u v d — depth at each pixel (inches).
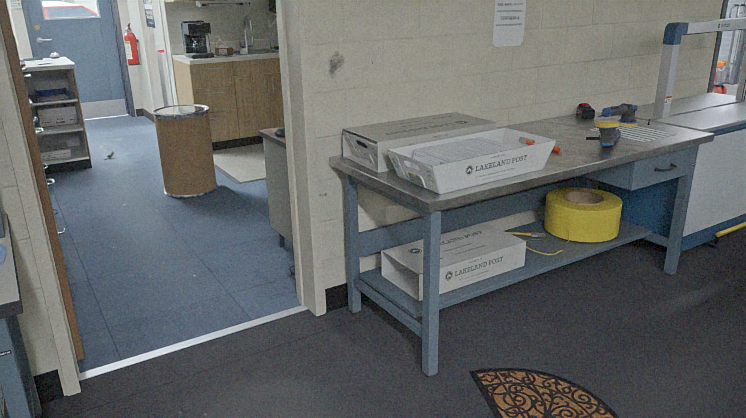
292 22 99.74
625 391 94.12
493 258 111.09
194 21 225.41
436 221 88.63
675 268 130.09
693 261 137.19
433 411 90.50
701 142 117.65
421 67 113.88
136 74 300.02
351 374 99.49
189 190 185.11
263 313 118.64
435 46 114.20
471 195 88.39
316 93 103.73
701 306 118.22
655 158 112.91
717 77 321.14
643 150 108.49
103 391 96.41
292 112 107.11
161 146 182.03
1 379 62.83
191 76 223.05
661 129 123.55
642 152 108.12
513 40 124.18
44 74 218.93
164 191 189.80
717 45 163.25
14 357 62.91
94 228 162.72
